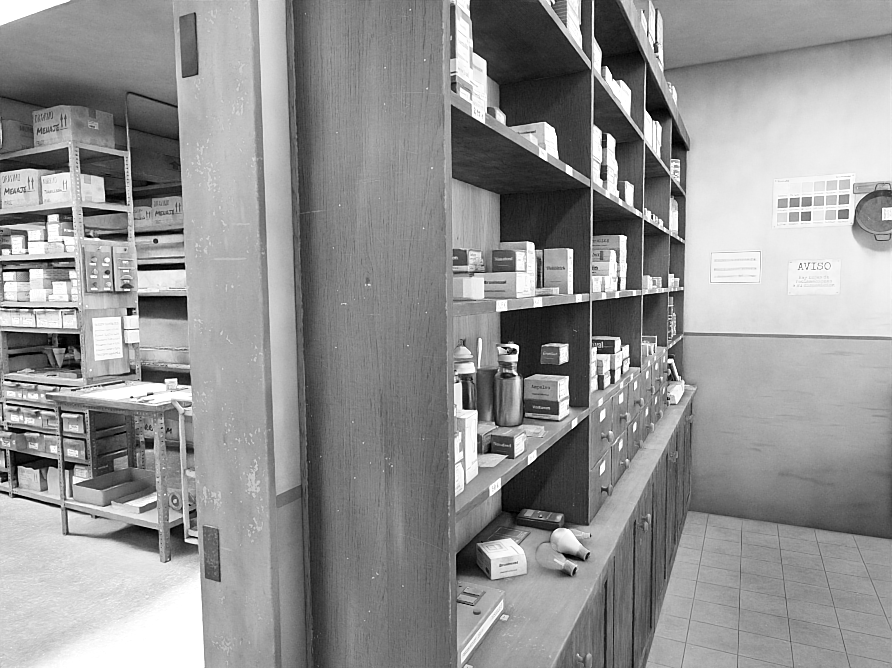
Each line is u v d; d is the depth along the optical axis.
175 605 2.946
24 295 4.362
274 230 0.932
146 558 3.464
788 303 3.737
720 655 2.499
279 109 0.936
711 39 3.455
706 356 3.967
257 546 0.948
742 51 3.640
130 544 3.656
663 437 2.635
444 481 0.881
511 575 1.393
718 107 3.823
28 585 3.163
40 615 2.870
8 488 4.510
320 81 0.922
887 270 3.504
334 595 0.988
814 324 3.685
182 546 3.619
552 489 1.720
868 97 3.480
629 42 2.267
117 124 5.082
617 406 2.014
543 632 1.169
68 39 3.348
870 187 3.495
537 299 1.229
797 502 3.800
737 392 3.902
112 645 2.621
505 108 1.694
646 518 2.075
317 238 0.947
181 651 2.571
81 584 3.167
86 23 3.150
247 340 0.924
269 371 0.925
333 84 0.912
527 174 1.410
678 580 3.133
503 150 1.156
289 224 0.962
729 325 3.892
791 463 3.798
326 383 0.961
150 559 3.450
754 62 3.716
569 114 1.617
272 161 0.925
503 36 1.363
